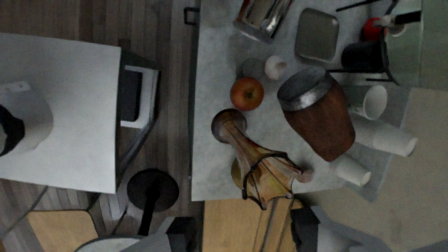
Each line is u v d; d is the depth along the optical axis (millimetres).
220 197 473
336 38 400
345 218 626
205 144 417
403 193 432
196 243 90
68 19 925
